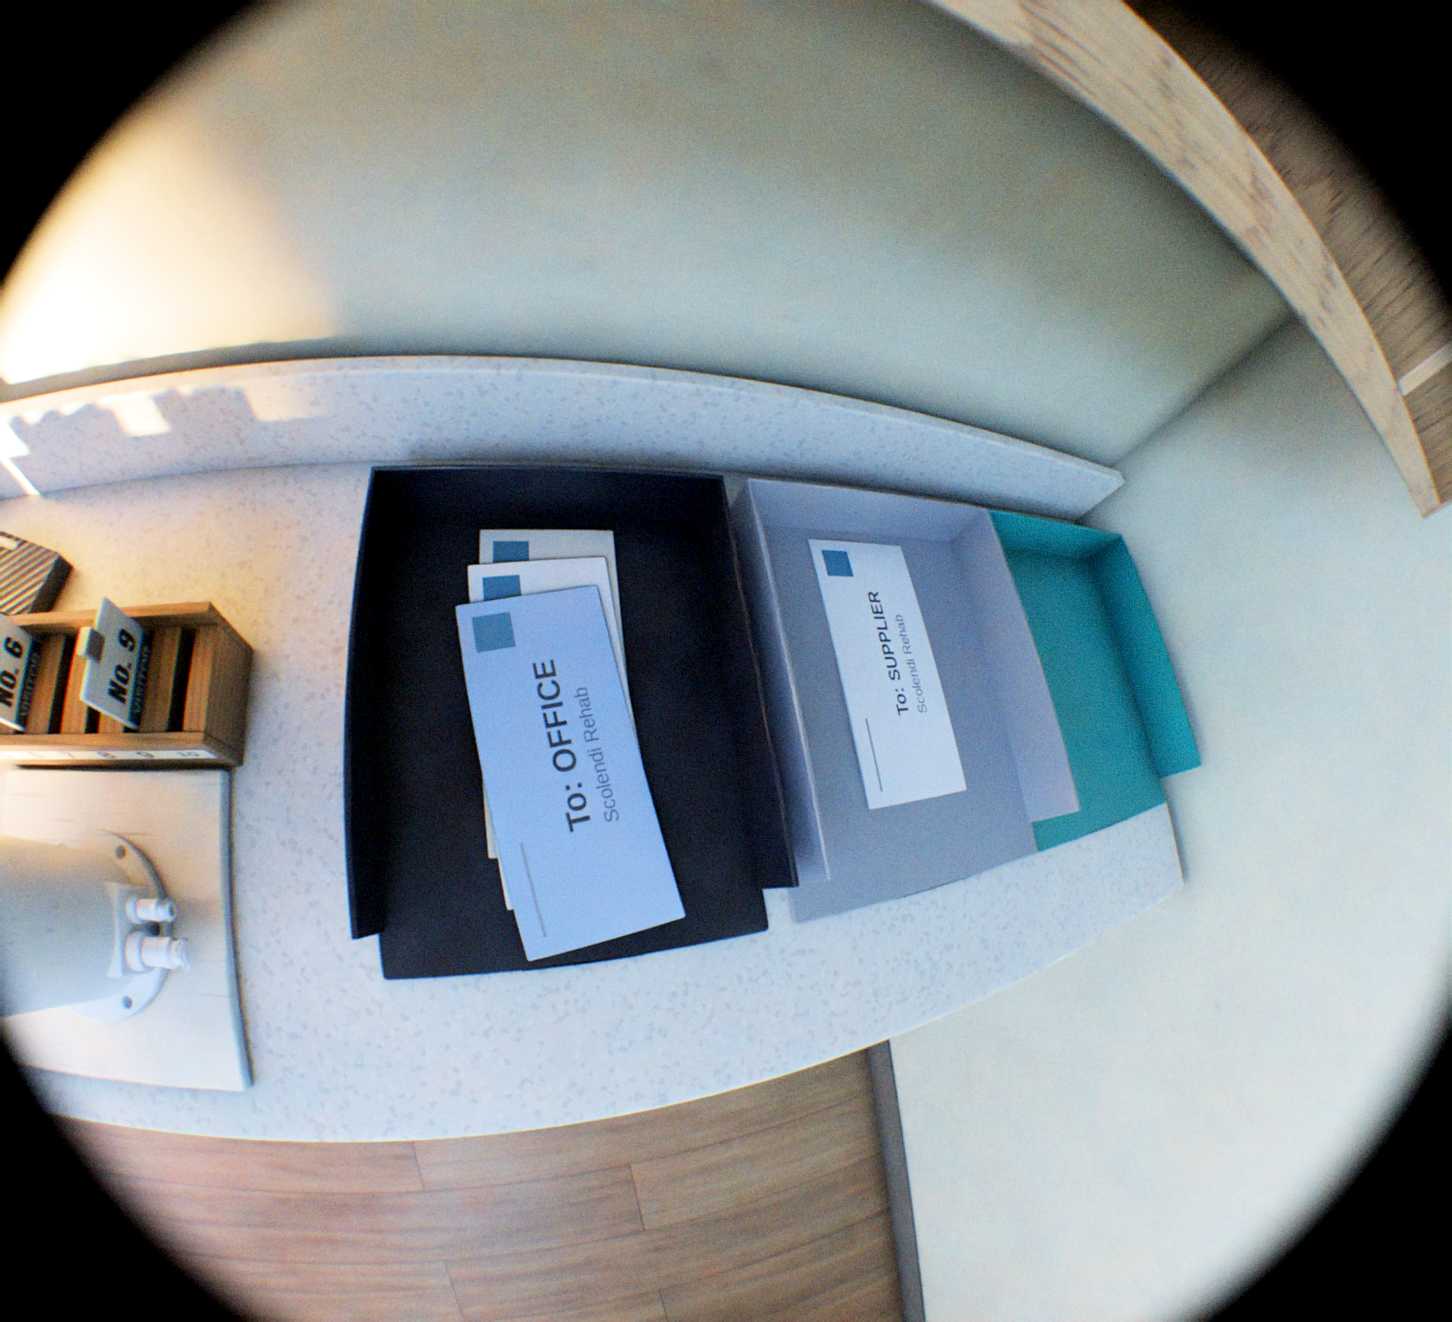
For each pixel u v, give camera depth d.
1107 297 0.396
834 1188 1.063
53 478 0.285
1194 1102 0.487
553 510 0.438
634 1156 0.982
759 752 0.386
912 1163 1.027
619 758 0.385
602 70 0.215
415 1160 0.836
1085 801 0.530
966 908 0.446
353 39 0.158
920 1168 0.998
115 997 0.205
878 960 0.406
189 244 0.221
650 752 0.406
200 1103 0.217
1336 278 0.085
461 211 0.279
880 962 0.406
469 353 0.389
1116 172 0.279
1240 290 0.367
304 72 0.163
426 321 0.350
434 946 0.313
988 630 0.544
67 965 0.157
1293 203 0.069
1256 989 0.450
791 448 0.508
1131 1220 0.512
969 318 0.425
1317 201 0.127
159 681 0.257
